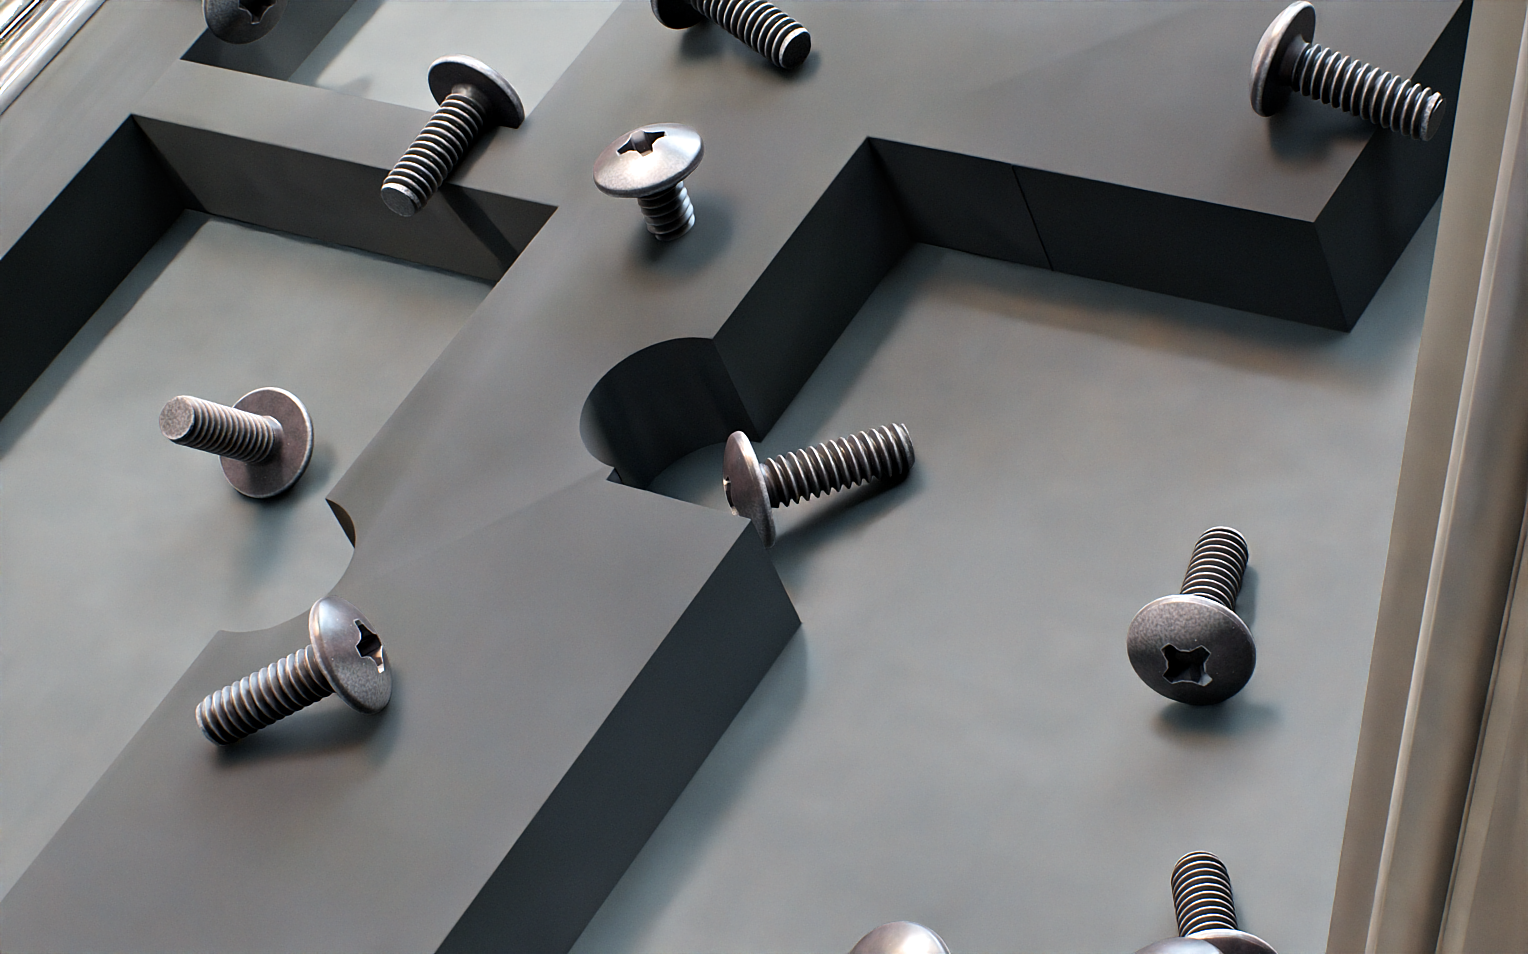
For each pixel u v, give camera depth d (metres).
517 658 0.451
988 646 0.454
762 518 0.468
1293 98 0.474
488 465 0.475
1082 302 0.488
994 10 0.503
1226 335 0.476
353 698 0.445
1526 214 0.130
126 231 0.553
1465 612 0.149
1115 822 0.430
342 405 0.520
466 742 0.445
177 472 0.522
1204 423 0.467
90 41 0.564
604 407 0.481
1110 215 0.479
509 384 0.484
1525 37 0.125
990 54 0.498
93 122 0.550
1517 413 0.138
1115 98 0.484
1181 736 0.436
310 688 0.449
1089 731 0.441
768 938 0.435
